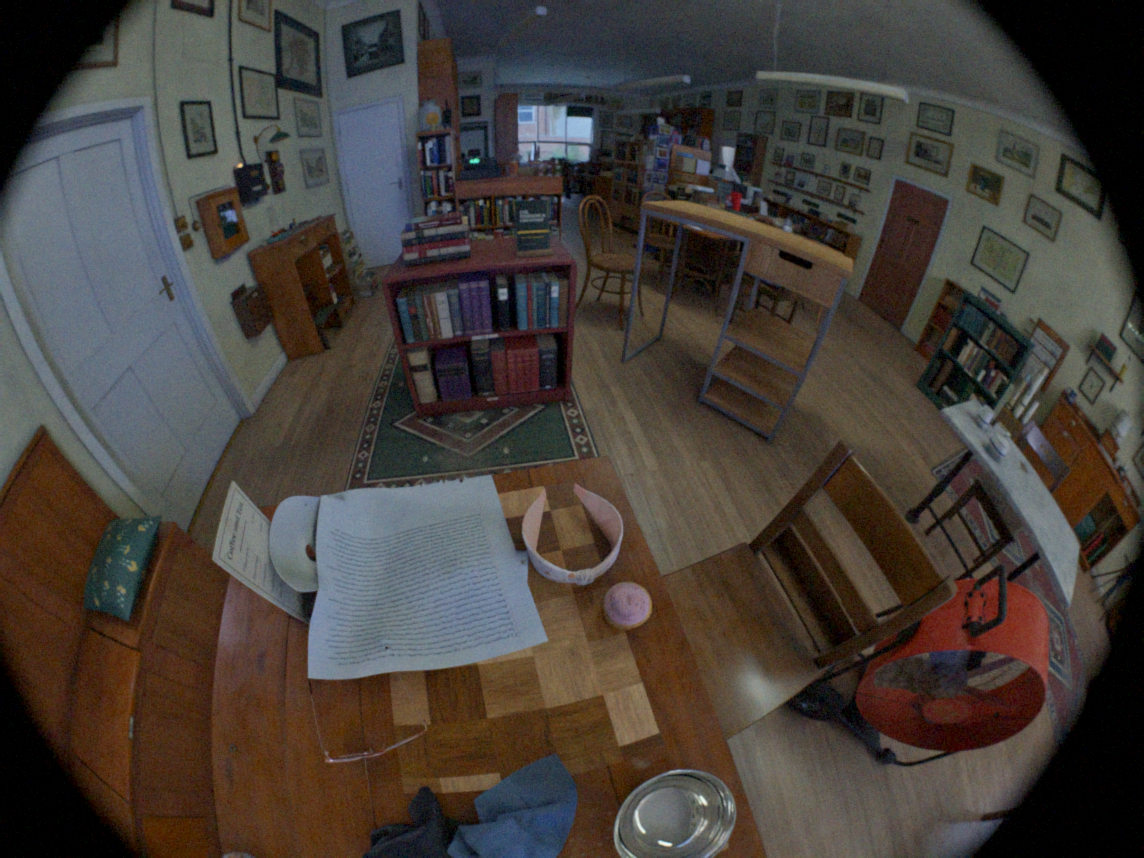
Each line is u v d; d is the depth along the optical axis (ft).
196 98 2.204
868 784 1.441
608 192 16.223
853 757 1.787
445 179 9.692
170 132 2.043
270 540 1.101
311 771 0.720
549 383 5.841
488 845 0.586
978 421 2.390
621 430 5.643
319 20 4.572
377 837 0.568
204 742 1.487
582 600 1.401
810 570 2.184
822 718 2.095
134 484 2.653
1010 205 3.254
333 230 7.663
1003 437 1.835
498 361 5.352
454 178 9.677
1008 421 3.950
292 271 5.931
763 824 1.539
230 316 5.020
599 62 16.016
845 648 1.529
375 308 9.254
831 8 3.145
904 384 7.258
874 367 7.777
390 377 6.643
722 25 7.334
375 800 0.701
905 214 8.401
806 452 5.287
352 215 10.668
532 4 7.648
